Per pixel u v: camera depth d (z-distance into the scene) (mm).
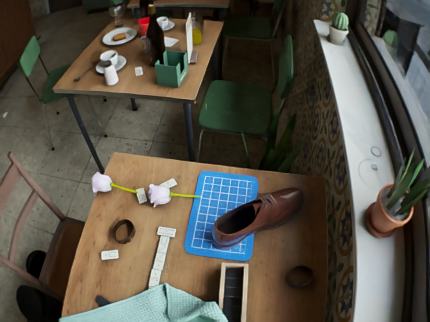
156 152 1902
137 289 680
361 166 706
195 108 2157
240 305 642
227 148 1929
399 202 545
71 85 1182
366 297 495
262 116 1478
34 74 2542
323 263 726
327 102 1087
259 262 734
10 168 787
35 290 997
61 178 1760
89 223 788
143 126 2043
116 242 758
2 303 1140
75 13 3514
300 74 1743
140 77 1198
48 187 1712
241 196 853
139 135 1991
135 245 755
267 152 1041
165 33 1439
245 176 896
